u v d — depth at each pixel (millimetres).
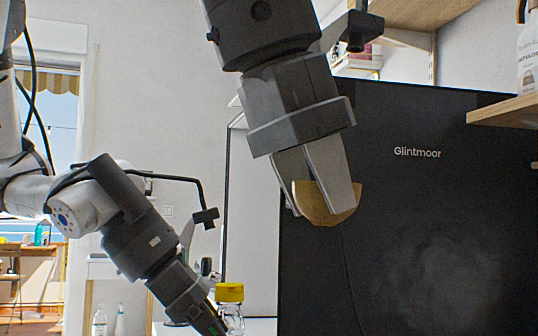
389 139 913
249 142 460
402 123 923
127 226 682
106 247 691
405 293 892
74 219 664
